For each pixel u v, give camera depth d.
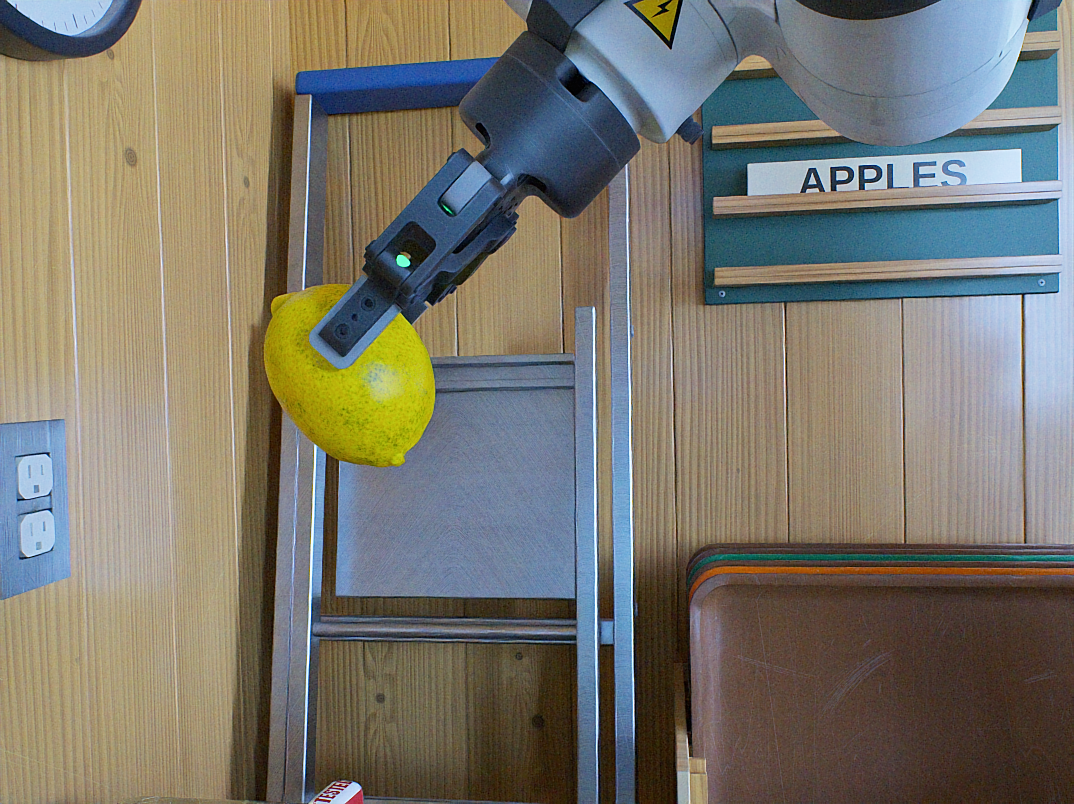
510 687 1.185
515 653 1.182
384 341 0.416
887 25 0.318
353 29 1.186
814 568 0.939
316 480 1.022
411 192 1.182
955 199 1.046
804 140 1.078
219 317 0.994
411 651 1.202
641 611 1.158
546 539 1.030
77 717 0.744
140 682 0.833
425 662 1.199
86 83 0.772
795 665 0.922
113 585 0.795
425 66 1.105
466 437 1.060
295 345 0.415
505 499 1.043
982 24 0.325
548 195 0.410
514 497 1.042
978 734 0.893
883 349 1.108
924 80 0.349
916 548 1.049
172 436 0.895
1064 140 1.072
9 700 0.668
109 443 0.794
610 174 0.422
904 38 0.324
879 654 0.911
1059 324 1.079
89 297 0.770
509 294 1.169
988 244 1.075
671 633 1.154
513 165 0.397
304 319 0.418
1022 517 1.092
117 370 0.807
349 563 1.058
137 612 0.830
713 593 0.925
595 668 0.946
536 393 1.055
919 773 0.898
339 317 0.392
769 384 1.127
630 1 0.382
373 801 0.984
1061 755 0.882
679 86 0.399
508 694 1.185
